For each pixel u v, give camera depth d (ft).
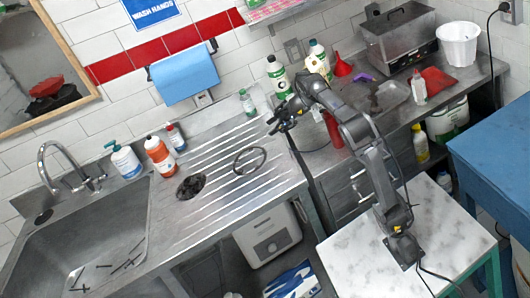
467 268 2.862
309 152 4.317
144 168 4.990
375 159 2.750
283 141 4.698
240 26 5.217
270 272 5.395
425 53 5.390
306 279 4.960
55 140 4.369
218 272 6.234
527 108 3.989
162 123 5.143
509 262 4.818
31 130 4.469
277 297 4.840
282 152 4.512
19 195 4.608
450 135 5.228
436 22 6.062
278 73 5.252
